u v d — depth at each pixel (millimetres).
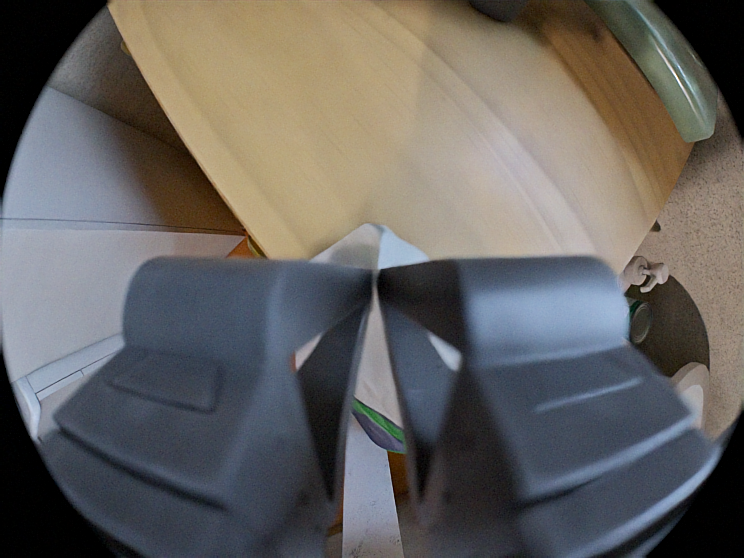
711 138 122
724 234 158
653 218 133
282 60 107
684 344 301
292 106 110
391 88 113
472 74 115
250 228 115
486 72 115
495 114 118
